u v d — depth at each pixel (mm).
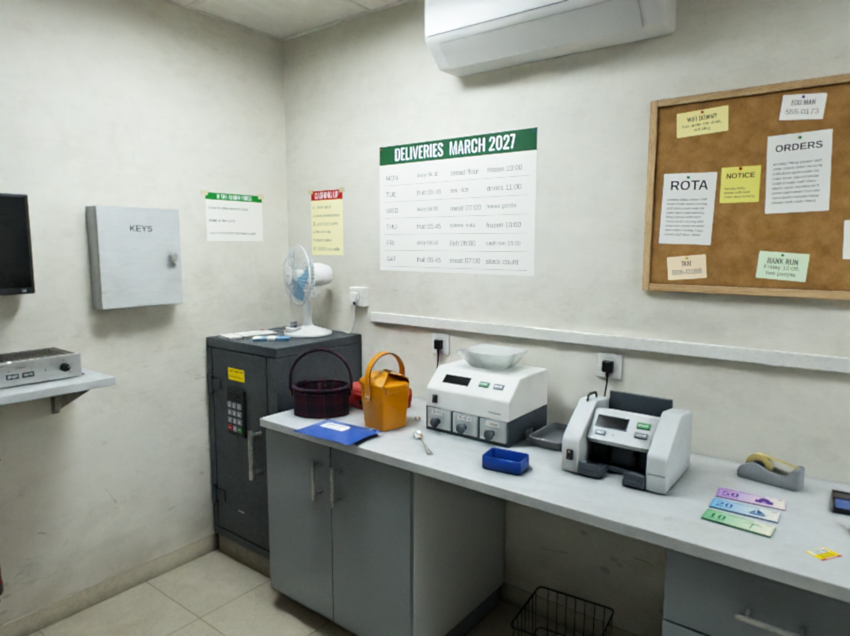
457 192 2303
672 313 1859
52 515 2179
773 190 1647
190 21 2454
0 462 2036
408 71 2393
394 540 1871
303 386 2303
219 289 2657
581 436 1671
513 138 2135
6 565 2074
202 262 2581
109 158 2242
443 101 2304
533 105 2077
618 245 1942
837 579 1154
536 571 2250
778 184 1638
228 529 2627
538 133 2076
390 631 1921
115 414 2333
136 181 2329
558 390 2123
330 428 1985
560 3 1779
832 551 1258
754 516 1410
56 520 2192
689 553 1300
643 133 1861
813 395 1650
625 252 1930
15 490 2078
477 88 2207
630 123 1882
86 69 2156
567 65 1989
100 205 2230
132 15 2269
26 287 1990
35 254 2071
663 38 1799
